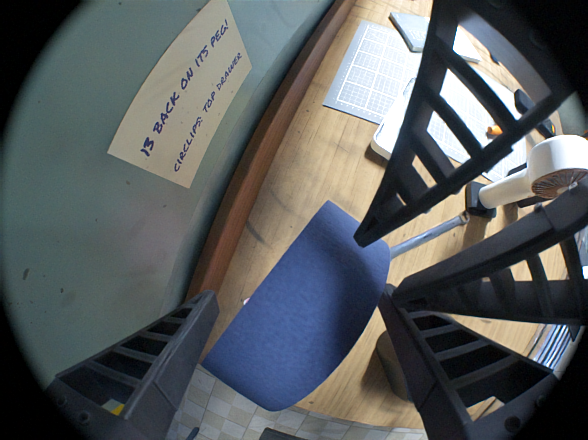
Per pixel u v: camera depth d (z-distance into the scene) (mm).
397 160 50
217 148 195
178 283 245
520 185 202
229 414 1077
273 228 325
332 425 1033
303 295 71
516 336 265
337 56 367
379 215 60
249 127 282
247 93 201
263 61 198
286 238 322
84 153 73
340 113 346
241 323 68
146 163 118
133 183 114
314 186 330
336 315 70
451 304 51
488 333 275
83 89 58
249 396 75
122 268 123
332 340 67
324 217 91
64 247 74
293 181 333
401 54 359
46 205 59
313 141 341
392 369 245
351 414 273
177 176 154
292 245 77
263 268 318
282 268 73
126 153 99
